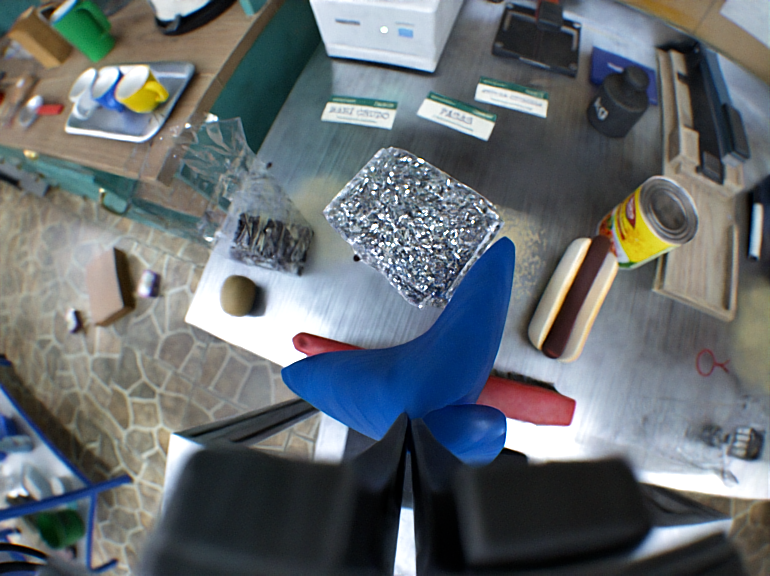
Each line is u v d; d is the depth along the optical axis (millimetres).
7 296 1548
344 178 436
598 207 391
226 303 372
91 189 851
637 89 323
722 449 307
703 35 370
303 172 445
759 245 333
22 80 520
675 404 332
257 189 448
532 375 364
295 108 469
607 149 404
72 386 1356
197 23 467
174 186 840
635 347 354
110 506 1215
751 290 340
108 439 1281
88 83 447
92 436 1293
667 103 402
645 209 286
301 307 409
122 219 1494
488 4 478
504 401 306
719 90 317
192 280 1373
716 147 354
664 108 401
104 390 1329
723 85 320
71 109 494
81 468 1268
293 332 404
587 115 417
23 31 406
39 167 796
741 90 383
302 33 602
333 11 385
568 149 410
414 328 389
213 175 537
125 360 1343
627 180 393
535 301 379
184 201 825
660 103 409
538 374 363
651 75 405
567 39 432
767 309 330
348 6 370
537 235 394
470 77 448
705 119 364
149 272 1353
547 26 333
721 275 347
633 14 395
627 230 316
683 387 335
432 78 454
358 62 475
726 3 282
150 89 404
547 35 437
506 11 454
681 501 350
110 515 1206
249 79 524
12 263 1592
